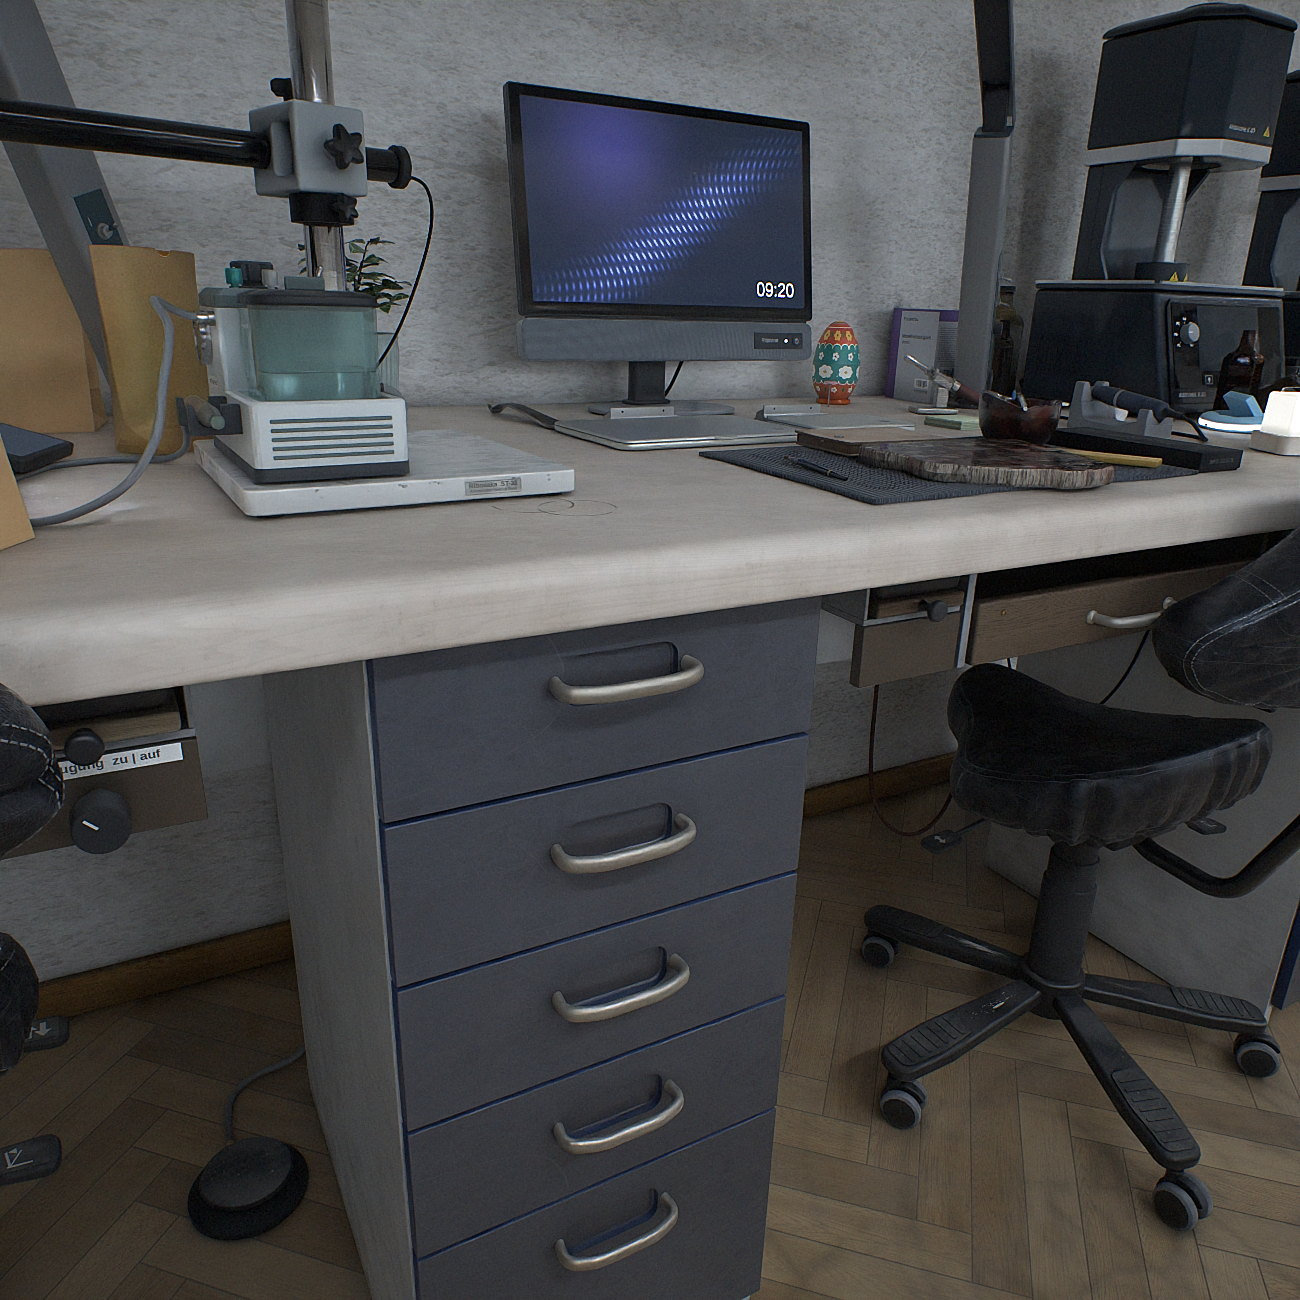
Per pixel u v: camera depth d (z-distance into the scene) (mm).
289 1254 1208
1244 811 1578
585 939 818
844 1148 1387
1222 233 2380
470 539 727
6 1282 1160
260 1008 1623
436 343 1560
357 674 692
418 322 1537
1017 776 1280
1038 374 1897
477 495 848
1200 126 1651
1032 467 991
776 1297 1174
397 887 716
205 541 699
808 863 2096
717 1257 1043
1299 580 939
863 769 2344
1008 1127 1430
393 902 718
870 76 1786
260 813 1657
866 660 907
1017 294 2120
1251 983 1607
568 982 833
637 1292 996
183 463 1006
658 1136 938
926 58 1831
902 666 933
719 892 884
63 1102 1422
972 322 1722
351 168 944
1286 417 1309
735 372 1840
